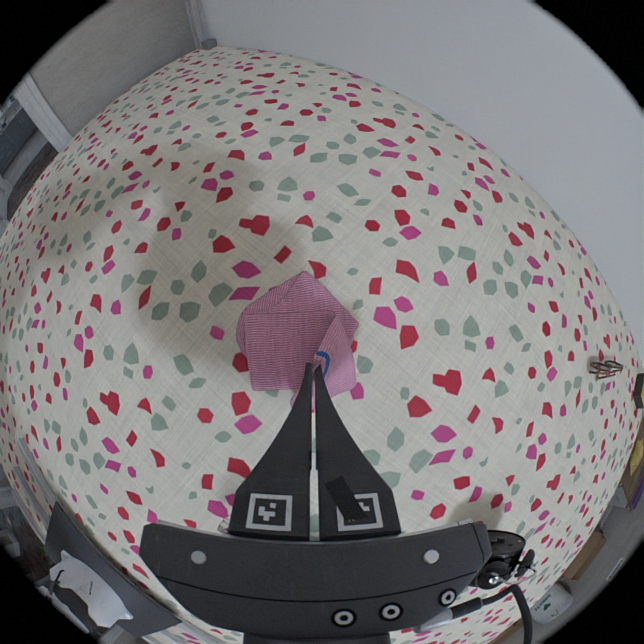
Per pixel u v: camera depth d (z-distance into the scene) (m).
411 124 0.383
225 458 0.274
